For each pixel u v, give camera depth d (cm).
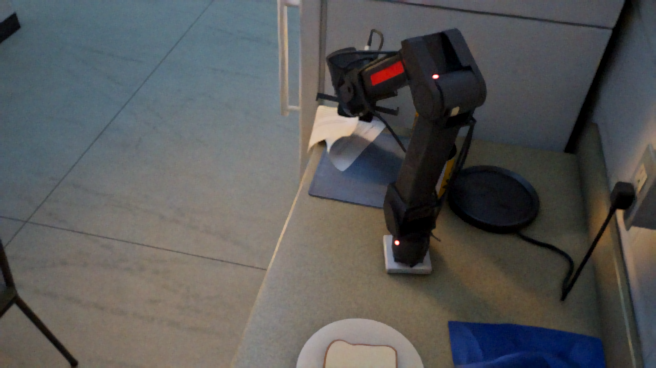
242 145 275.0
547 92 131.4
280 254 109.3
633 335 88.1
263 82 314.9
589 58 124.1
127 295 210.5
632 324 89.5
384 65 91.6
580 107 132.1
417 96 81.9
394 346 94.4
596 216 112.1
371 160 129.7
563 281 106.2
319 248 110.7
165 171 260.0
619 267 97.8
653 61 103.0
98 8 370.9
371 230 114.5
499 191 121.5
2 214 237.9
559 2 117.8
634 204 85.2
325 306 101.0
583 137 138.0
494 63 129.6
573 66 126.0
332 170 126.8
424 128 85.7
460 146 134.7
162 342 196.9
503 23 123.2
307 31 134.7
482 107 137.6
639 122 104.3
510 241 113.5
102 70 318.5
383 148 132.9
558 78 128.6
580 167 128.7
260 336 96.3
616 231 103.9
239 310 207.2
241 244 229.8
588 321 100.5
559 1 117.7
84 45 337.2
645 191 82.1
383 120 98.7
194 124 285.8
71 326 200.5
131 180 255.0
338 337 95.3
